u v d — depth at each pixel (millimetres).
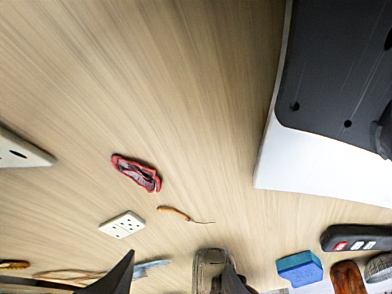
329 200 217
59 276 230
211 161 142
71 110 96
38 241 172
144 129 106
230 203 191
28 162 109
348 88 89
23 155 106
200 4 76
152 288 327
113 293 65
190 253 254
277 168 146
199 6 76
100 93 91
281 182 160
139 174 129
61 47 82
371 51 79
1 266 186
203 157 136
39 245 176
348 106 98
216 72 90
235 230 232
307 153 138
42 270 213
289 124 105
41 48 82
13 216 146
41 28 79
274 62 91
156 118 102
